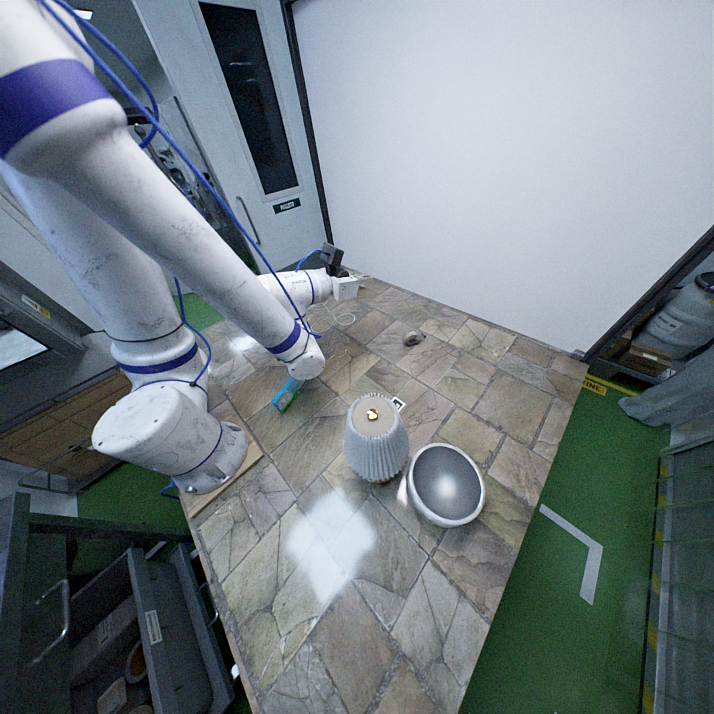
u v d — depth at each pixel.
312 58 0.854
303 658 0.403
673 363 1.535
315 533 0.525
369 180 0.985
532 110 0.557
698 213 0.481
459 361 0.839
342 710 0.364
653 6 0.396
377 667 0.390
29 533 0.610
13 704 0.399
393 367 0.848
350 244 1.316
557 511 1.164
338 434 0.686
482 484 0.482
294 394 0.778
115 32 3.211
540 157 0.593
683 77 0.412
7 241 0.954
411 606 0.434
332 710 0.365
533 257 0.731
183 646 0.805
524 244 0.728
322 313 1.132
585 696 0.802
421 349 0.899
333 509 0.554
